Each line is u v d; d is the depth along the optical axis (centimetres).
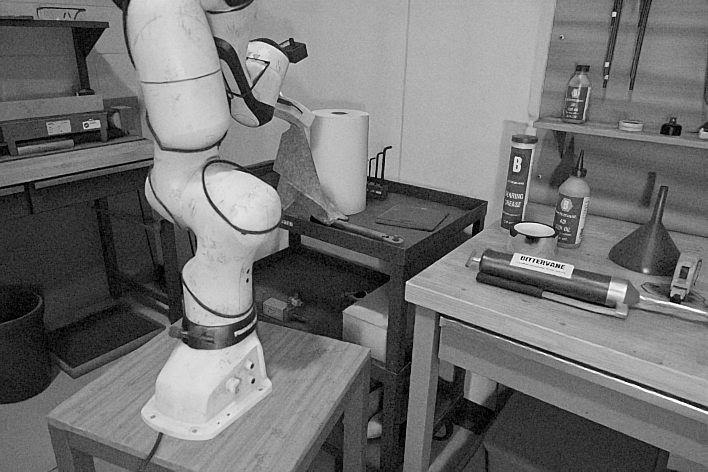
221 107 72.5
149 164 209.4
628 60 128.1
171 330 84.0
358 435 107.8
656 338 85.6
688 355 81.3
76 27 207.1
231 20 88.0
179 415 81.4
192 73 67.7
